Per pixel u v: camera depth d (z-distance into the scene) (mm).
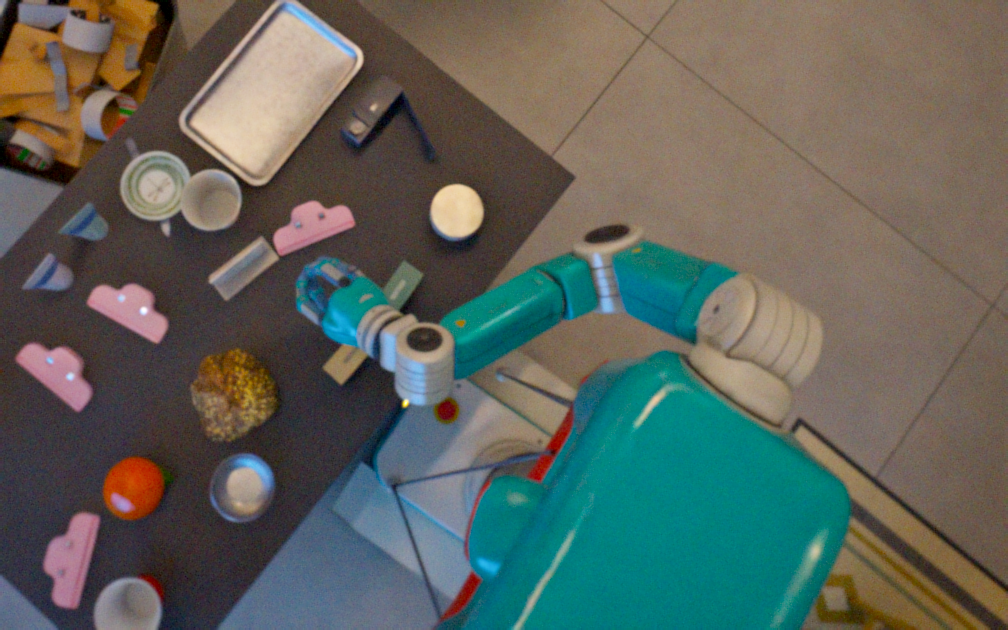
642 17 2646
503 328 1394
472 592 1314
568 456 1162
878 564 2379
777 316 1169
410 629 2323
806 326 1182
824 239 2540
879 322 2501
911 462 2434
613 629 1066
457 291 1697
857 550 2384
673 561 1082
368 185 1730
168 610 1581
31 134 2055
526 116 2581
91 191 1713
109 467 1622
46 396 1642
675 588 1076
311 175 1730
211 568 1596
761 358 1164
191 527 1608
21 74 2073
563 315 1472
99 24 2046
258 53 1768
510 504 1217
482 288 1700
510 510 1214
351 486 2291
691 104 2601
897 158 2589
